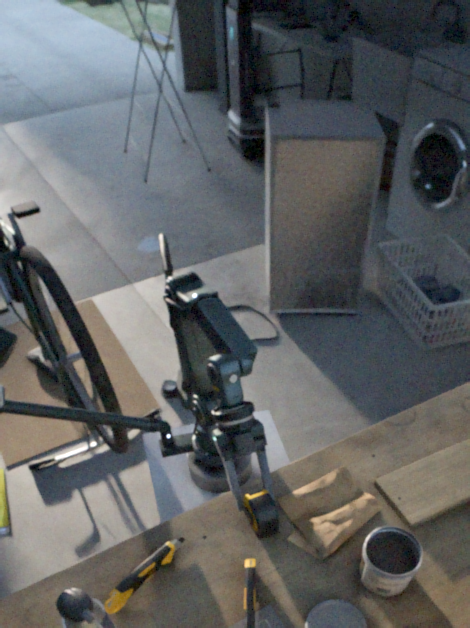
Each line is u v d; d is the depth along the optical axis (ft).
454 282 9.011
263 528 2.915
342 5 9.518
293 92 14.034
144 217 10.639
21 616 2.757
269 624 2.755
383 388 8.000
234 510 3.142
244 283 9.388
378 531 2.796
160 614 2.783
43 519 6.615
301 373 8.131
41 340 7.230
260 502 2.881
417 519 3.062
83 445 7.272
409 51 9.886
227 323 2.713
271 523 2.914
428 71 7.810
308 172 6.894
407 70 8.583
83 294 9.149
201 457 3.680
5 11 21.708
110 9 21.032
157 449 4.112
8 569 6.231
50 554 6.351
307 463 3.344
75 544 6.432
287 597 2.852
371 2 10.440
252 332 8.639
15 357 8.215
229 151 12.500
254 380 8.023
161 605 2.810
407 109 8.550
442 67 7.572
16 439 7.296
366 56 9.140
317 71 12.867
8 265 5.977
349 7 10.142
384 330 8.757
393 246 8.748
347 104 7.204
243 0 9.618
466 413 3.618
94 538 6.483
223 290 9.260
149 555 2.969
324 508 3.152
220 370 2.572
